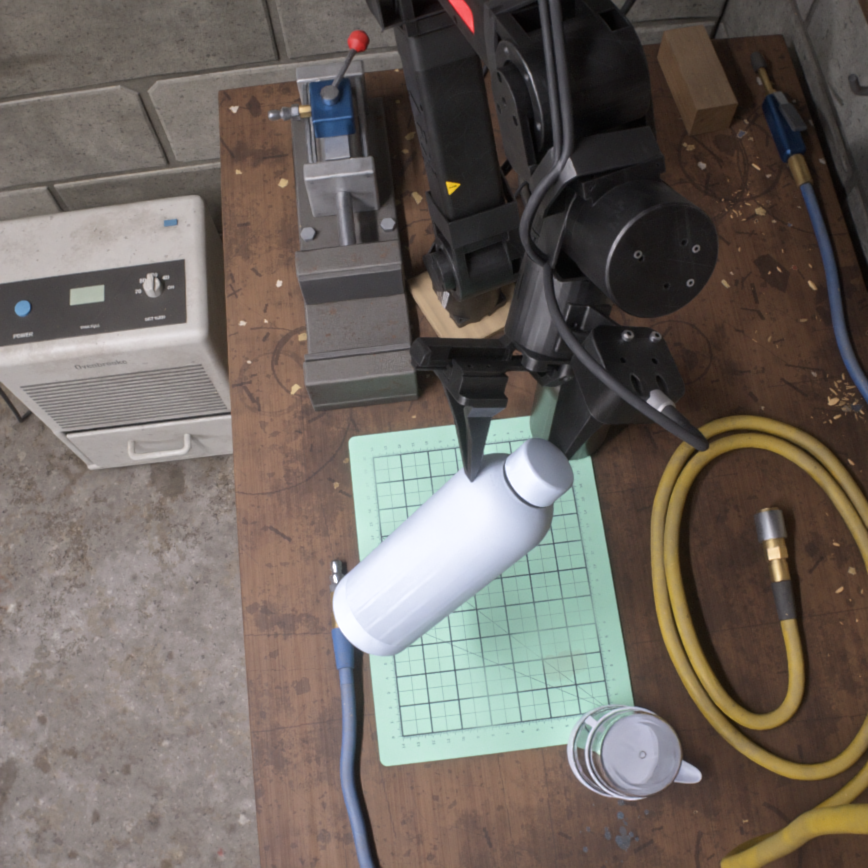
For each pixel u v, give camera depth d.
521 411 0.953
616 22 0.503
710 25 1.372
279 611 0.892
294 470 0.938
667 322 0.983
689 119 1.045
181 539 1.846
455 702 0.859
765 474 0.926
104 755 1.712
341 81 0.956
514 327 0.583
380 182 1.027
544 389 0.834
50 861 1.650
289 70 1.366
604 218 0.487
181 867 1.645
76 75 1.317
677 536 0.886
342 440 0.947
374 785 0.839
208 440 1.779
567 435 0.643
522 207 1.031
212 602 1.804
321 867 0.816
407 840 0.822
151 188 1.579
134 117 1.414
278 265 1.014
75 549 1.843
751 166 1.044
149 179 1.557
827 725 0.846
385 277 0.945
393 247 0.943
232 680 1.754
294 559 0.908
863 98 0.986
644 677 0.865
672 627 0.867
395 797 0.835
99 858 1.651
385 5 0.687
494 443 0.940
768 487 0.922
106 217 1.484
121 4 1.210
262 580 0.902
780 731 0.845
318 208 0.998
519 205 1.032
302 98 0.992
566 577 0.894
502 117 0.525
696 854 0.812
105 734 1.725
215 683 1.753
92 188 1.557
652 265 0.488
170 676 1.758
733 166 1.045
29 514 1.868
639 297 0.496
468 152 0.783
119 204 1.502
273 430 0.952
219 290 1.543
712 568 0.897
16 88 1.322
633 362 0.520
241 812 1.676
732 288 0.994
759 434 0.928
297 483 0.934
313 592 0.898
